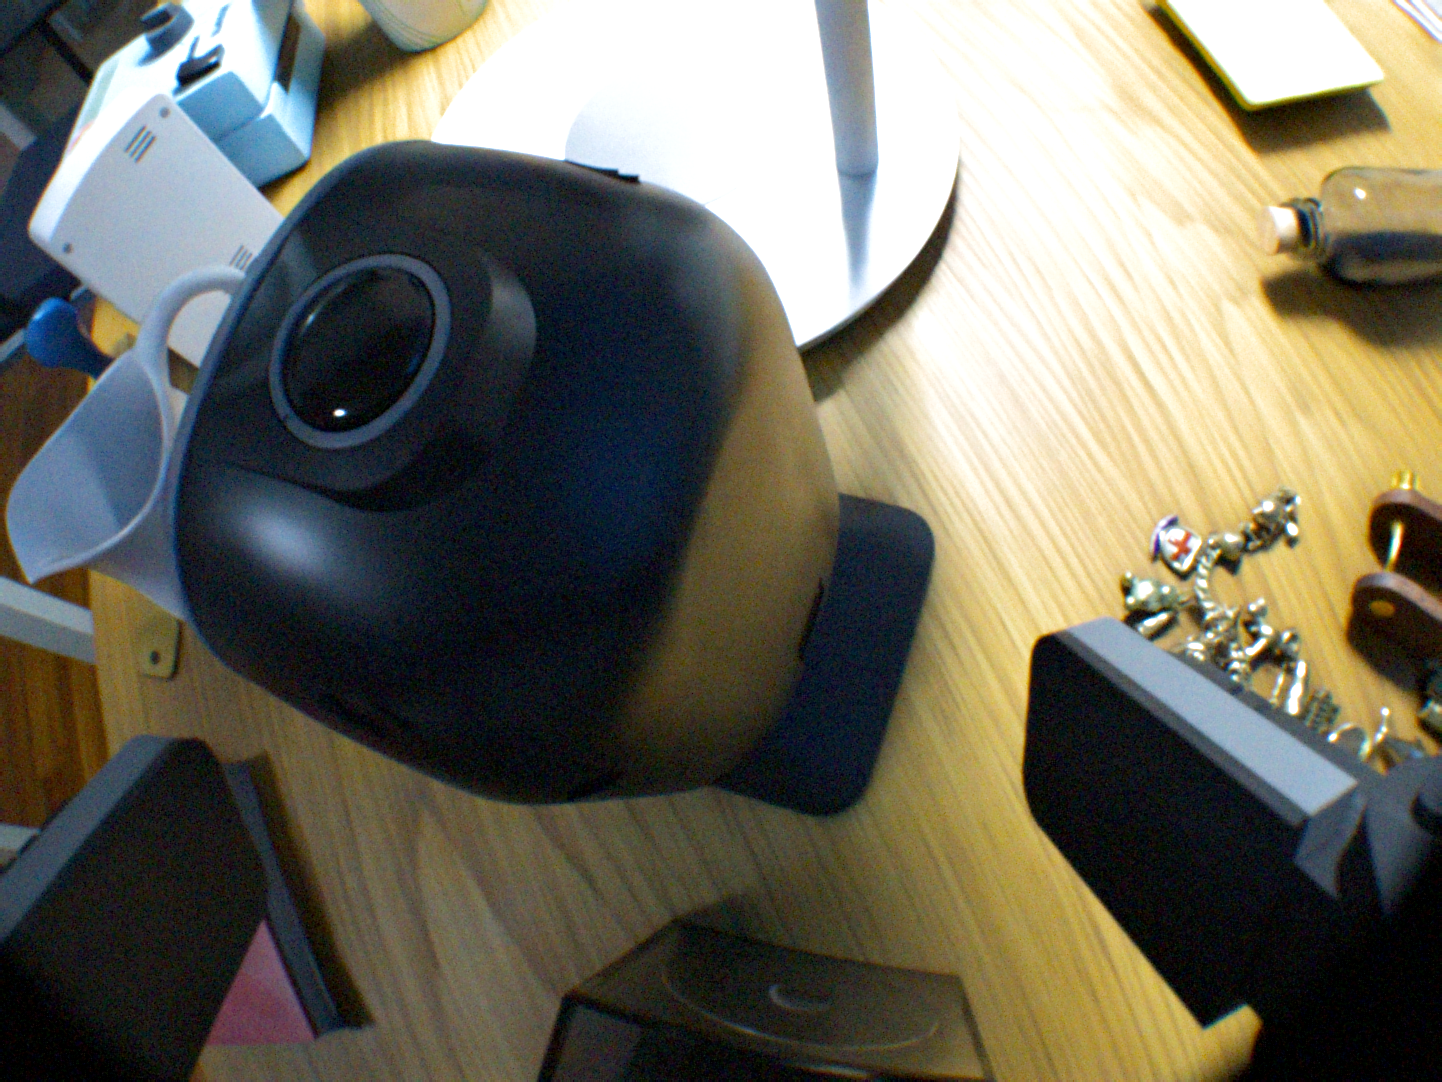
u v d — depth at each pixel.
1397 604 0.138
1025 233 0.234
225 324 0.081
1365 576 0.147
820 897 0.167
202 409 0.077
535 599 0.071
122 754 0.054
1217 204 0.221
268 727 0.220
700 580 0.081
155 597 0.179
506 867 0.187
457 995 0.171
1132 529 0.188
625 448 0.075
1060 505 0.197
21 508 0.160
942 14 0.284
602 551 0.073
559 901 0.180
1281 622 0.164
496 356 0.073
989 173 0.247
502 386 0.074
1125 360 0.209
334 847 0.198
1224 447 0.190
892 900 0.163
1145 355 0.208
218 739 0.222
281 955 0.168
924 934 0.156
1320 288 0.199
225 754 0.219
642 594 0.074
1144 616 0.178
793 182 0.243
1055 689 0.062
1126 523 0.190
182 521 0.076
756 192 0.244
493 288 0.075
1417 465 0.166
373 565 0.070
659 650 0.077
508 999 0.168
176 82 0.282
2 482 1.415
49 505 0.169
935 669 0.187
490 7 0.354
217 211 0.267
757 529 0.095
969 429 0.213
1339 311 0.194
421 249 0.080
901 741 0.181
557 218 0.084
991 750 0.174
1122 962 0.137
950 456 0.211
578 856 0.185
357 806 0.203
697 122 0.262
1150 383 0.204
